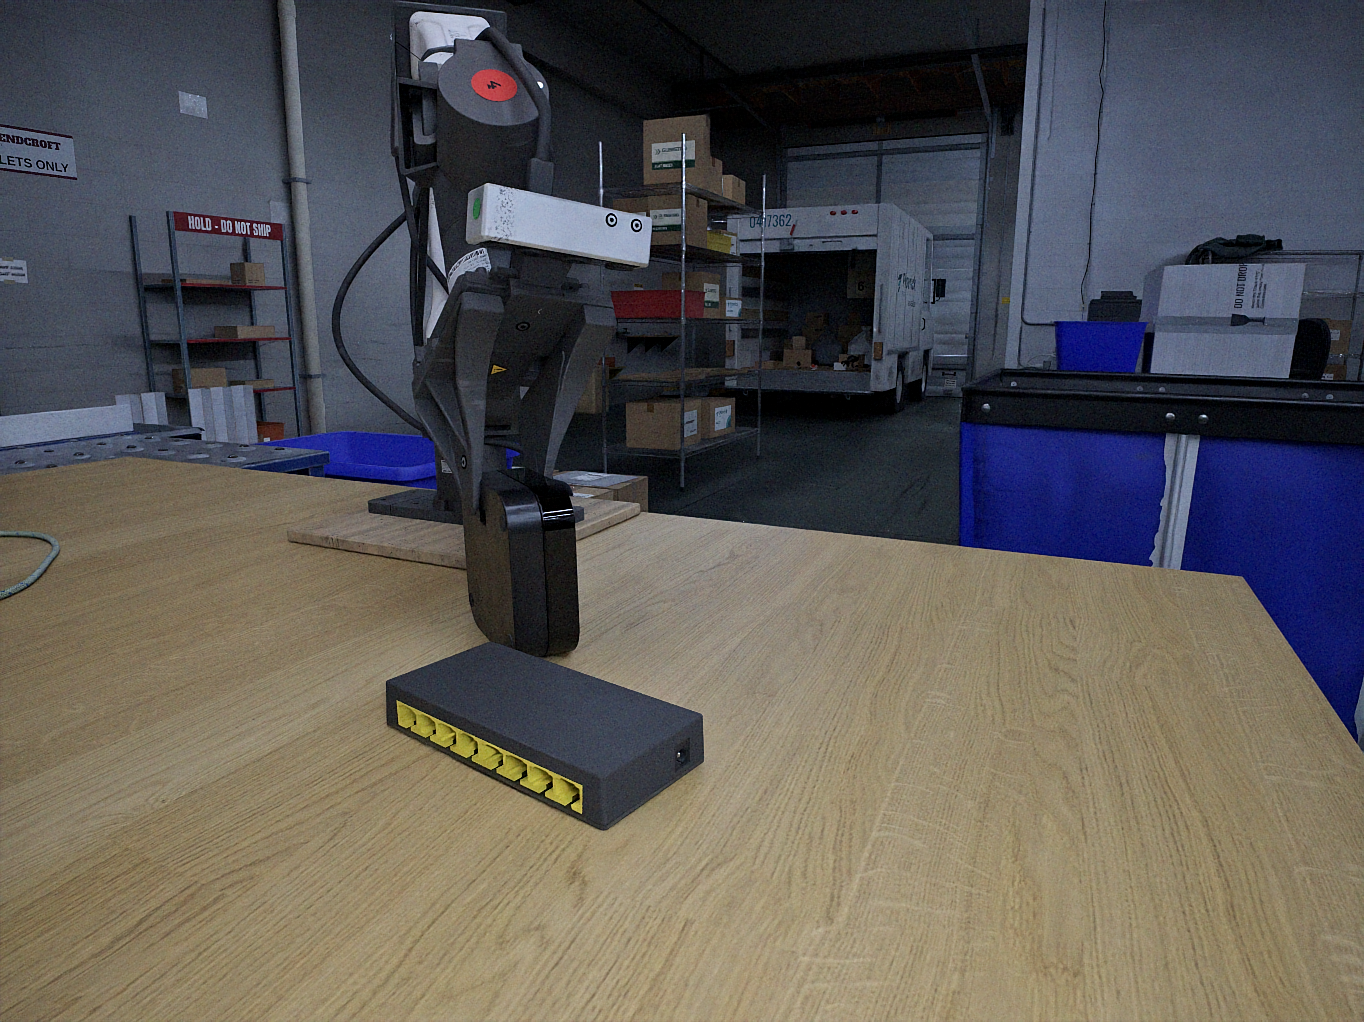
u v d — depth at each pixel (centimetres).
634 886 26.6
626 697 35.4
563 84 944.8
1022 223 755.4
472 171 43.3
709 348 1416.4
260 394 618.6
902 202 1231.8
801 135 1278.9
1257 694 40.3
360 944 23.9
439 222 48.1
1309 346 583.0
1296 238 669.5
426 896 26.0
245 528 73.9
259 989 22.0
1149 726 37.2
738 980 22.7
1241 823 29.6
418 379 46.3
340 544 66.4
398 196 730.7
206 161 561.3
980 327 1227.3
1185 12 668.9
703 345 1391.6
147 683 41.4
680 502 498.5
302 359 654.7
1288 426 144.4
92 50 483.7
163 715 38.0
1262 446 147.9
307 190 641.4
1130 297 631.6
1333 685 151.9
